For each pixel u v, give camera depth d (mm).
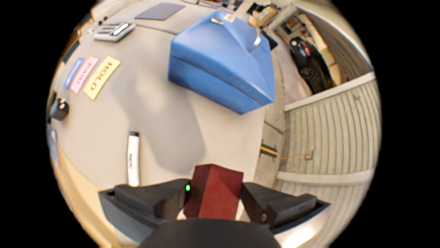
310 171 863
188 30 106
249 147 228
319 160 803
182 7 236
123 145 126
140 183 125
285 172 1197
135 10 149
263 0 161
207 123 196
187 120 181
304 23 2018
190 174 165
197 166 133
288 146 1383
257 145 239
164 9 199
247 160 219
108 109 120
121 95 135
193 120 186
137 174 119
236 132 220
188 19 235
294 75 2619
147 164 138
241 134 224
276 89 1704
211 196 88
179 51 107
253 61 147
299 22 2196
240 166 209
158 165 146
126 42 142
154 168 142
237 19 182
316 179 709
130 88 144
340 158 506
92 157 87
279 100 1668
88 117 94
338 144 593
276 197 59
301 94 2516
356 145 305
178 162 161
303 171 963
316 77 2628
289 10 1743
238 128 224
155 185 74
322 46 2438
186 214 90
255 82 135
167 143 160
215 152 192
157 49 177
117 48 131
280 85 1834
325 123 866
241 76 126
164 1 213
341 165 458
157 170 143
